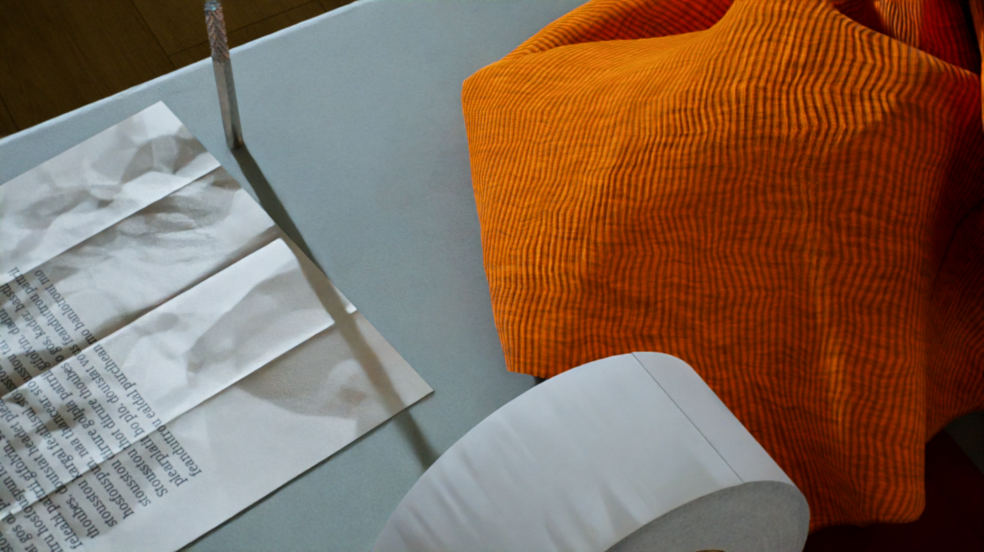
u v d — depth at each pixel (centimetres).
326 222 46.7
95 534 40.6
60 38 206.7
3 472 41.7
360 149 48.4
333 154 48.3
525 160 43.7
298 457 41.9
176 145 48.5
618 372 33.5
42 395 43.1
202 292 45.2
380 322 44.5
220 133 48.8
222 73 46.3
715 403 34.4
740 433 33.8
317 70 50.4
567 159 42.6
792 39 39.5
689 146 40.0
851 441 37.4
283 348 44.0
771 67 39.3
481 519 31.9
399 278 45.4
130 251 46.1
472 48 50.9
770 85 39.0
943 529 40.3
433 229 46.5
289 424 42.5
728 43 40.5
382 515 40.9
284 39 51.2
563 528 31.2
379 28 51.5
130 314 44.7
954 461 41.5
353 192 47.3
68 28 207.8
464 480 32.3
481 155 45.3
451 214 46.8
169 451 42.0
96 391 43.2
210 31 45.2
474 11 51.9
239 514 40.9
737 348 39.6
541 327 41.9
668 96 40.9
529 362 41.9
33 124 197.6
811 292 38.1
